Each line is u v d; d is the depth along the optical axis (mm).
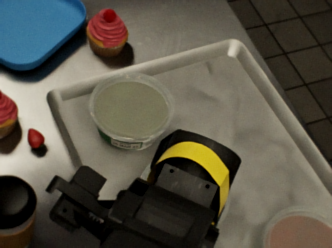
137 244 372
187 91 927
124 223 378
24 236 703
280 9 2385
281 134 900
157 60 927
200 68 958
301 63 2226
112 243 367
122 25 930
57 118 841
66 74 921
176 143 489
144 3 1034
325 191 850
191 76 945
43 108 879
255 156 871
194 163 475
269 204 827
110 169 829
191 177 465
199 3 1051
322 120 2079
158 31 999
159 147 577
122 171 829
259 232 800
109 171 827
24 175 811
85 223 546
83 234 772
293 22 2350
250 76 957
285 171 862
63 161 831
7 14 977
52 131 858
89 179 580
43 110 877
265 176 853
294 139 893
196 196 461
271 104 925
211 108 913
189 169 474
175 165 479
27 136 825
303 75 2192
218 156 478
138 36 987
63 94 880
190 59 953
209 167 463
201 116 902
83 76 923
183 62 950
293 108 937
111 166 832
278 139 894
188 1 1050
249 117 912
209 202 459
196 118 898
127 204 392
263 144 885
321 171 858
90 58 946
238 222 805
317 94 2146
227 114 910
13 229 671
